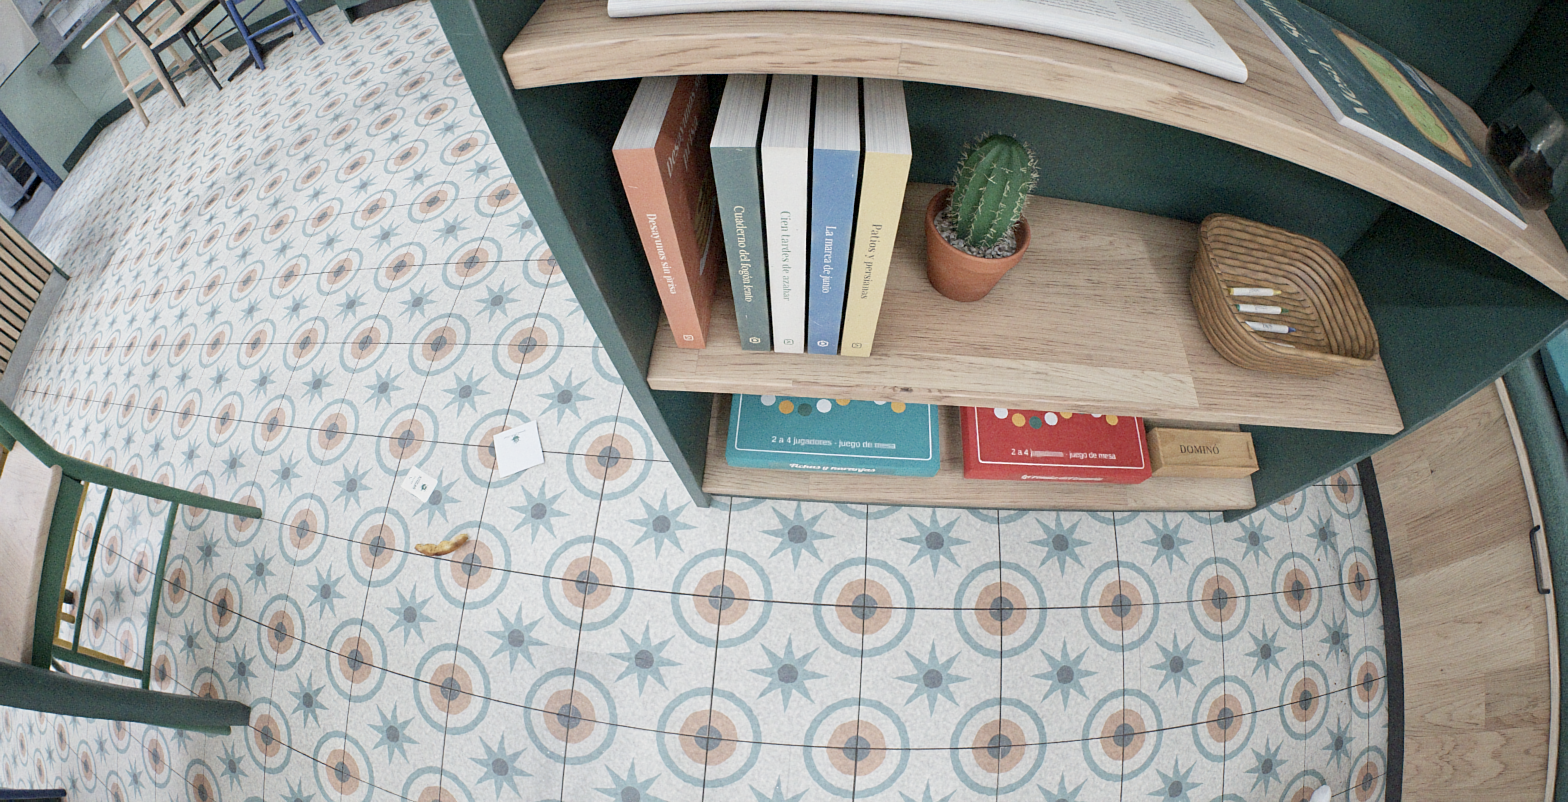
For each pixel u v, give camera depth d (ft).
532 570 2.602
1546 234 0.574
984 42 0.617
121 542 2.590
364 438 2.931
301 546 2.638
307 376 3.144
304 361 3.199
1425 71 0.849
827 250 1.163
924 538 2.630
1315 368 1.376
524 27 0.680
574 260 1.056
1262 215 1.655
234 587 2.508
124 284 3.890
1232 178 1.546
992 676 2.337
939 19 0.643
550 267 3.406
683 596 2.546
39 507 1.160
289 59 5.713
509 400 3.007
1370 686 2.036
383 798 2.064
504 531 2.688
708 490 2.482
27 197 6.763
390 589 2.548
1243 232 1.522
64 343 3.632
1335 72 0.666
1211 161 1.508
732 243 1.164
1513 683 1.026
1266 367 1.438
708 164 1.412
